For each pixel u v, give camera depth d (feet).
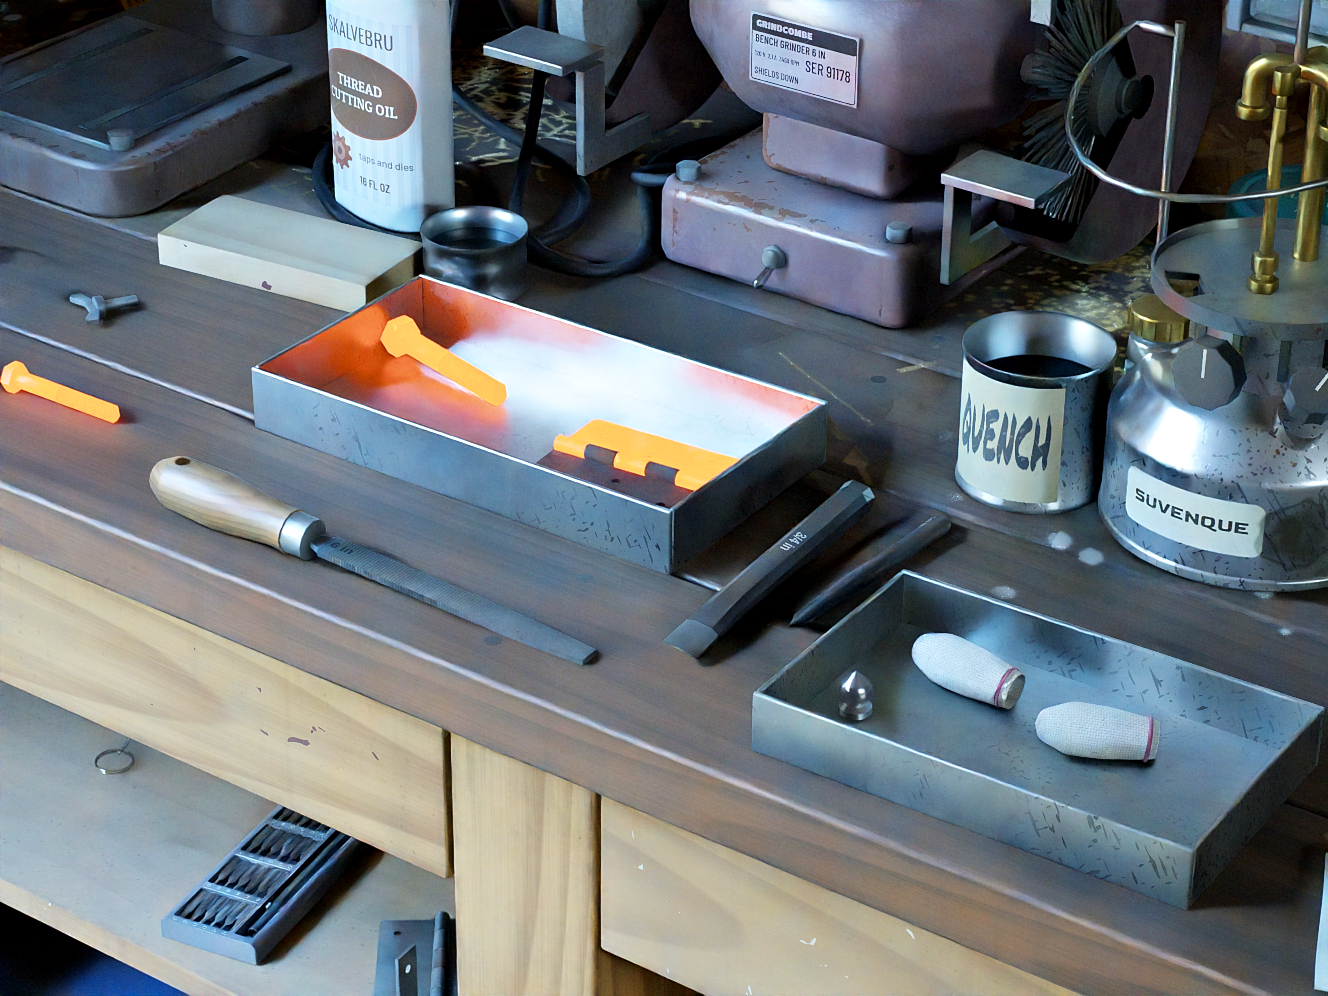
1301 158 6.208
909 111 5.840
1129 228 5.860
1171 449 5.099
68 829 6.543
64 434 5.572
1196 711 4.796
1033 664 4.931
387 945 6.208
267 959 6.179
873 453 5.535
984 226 6.043
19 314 5.973
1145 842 4.405
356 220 6.281
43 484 5.419
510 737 4.924
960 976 4.786
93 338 5.890
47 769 6.728
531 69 7.023
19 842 6.503
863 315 5.949
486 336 5.830
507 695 4.891
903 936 4.822
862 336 5.920
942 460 5.515
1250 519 5.065
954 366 5.819
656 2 6.274
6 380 5.670
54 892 6.359
